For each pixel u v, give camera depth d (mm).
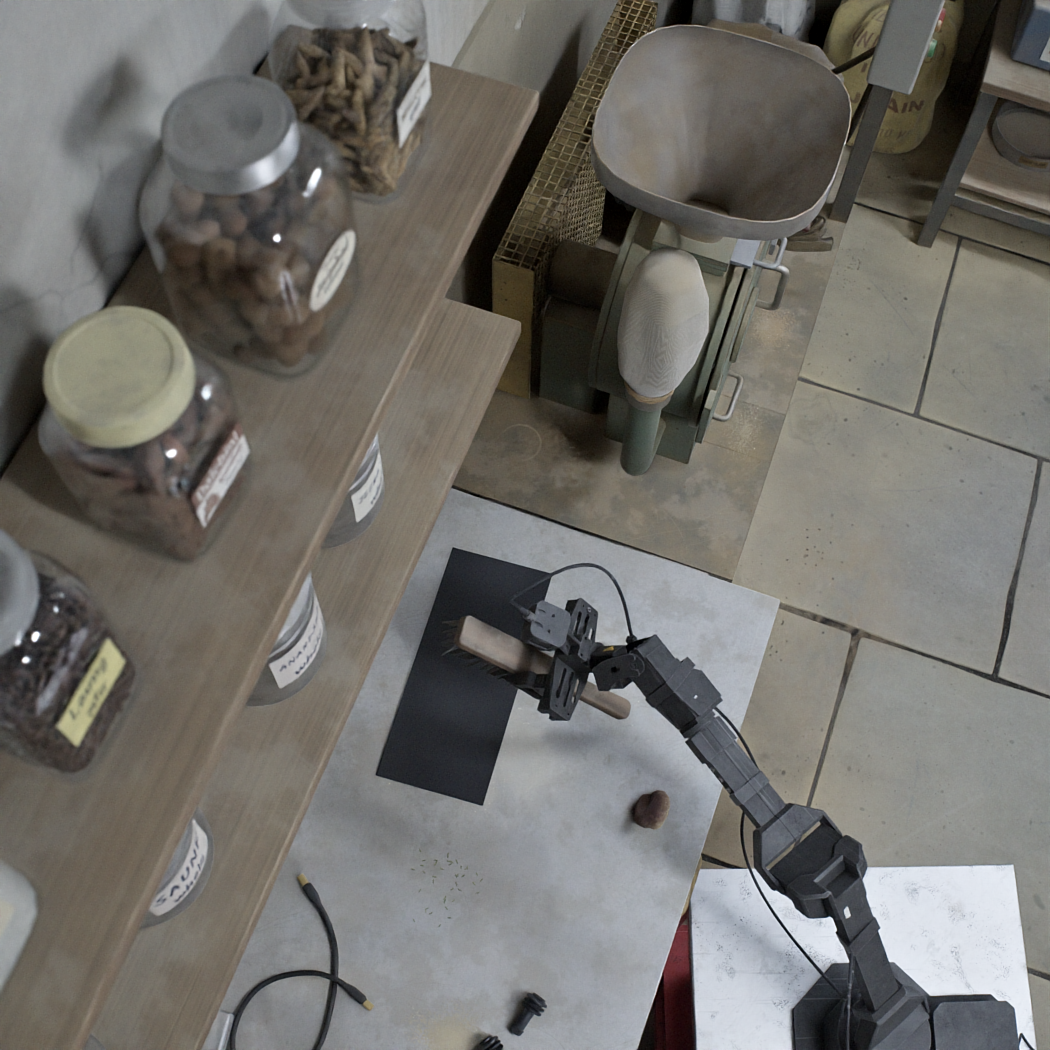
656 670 1499
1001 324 3059
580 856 1696
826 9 3332
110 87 909
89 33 860
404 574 1284
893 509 2832
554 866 1690
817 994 1720
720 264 1786
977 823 2523
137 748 844
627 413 2115
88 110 892
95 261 973
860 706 2629
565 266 1976
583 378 2139
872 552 2785
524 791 1734
